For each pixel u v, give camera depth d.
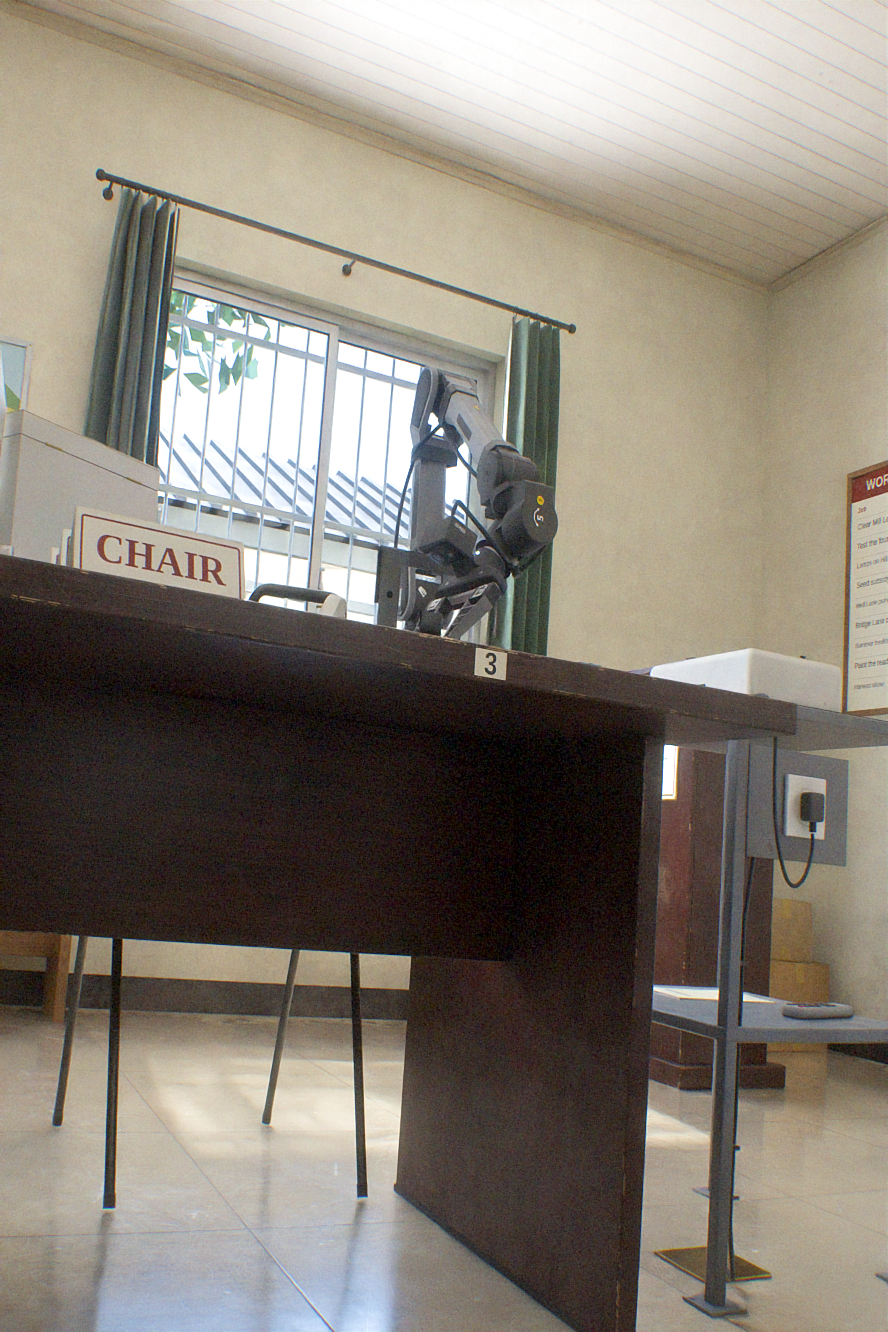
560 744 1.764
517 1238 1.713
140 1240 1.727
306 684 1.408
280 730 1.707
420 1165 2.038
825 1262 1.921
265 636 1.147
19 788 1.539
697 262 5.270
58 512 1.720
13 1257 1.599
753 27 3.792
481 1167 1.837
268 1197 2.008
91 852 1.574
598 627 4.873
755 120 4.263
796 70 3.973
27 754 1.547
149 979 3.936
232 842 1.661
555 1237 1.621
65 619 1.119
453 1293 1.644
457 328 4.690
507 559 1.519
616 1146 1.515
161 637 1.168
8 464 1.669
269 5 3.915
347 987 4.248
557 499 4.835
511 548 1.516
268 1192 2.037
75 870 1.562
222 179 4.296
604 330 5.013
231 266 4.285
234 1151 2.282
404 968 4.361
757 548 5.295
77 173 4.058
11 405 3.888
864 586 4.680
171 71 4.236
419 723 1.708
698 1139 2.780
